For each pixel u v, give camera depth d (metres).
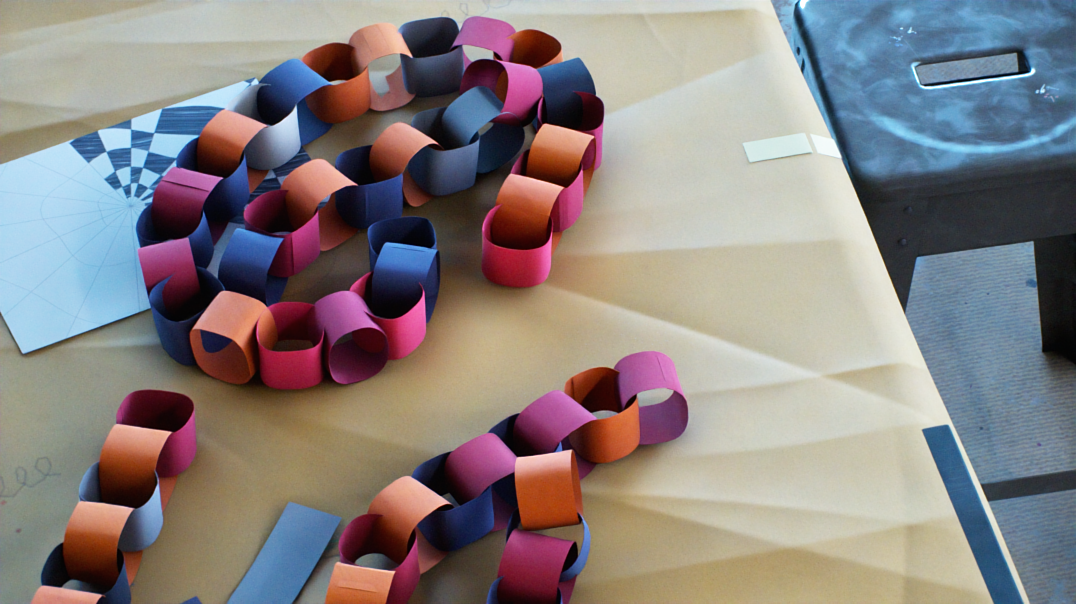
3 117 2.460
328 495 2.138
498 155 2.392
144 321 2.277
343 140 2.420
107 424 2.200
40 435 2.194
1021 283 3.576
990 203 2.830
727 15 2.514
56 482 2.160
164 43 2.521
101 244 2.340
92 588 2.085
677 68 2.467
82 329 2.272
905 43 2.942
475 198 2.362
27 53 2.519
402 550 2.054
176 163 2.332
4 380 2.238
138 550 2.099
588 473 2.140
